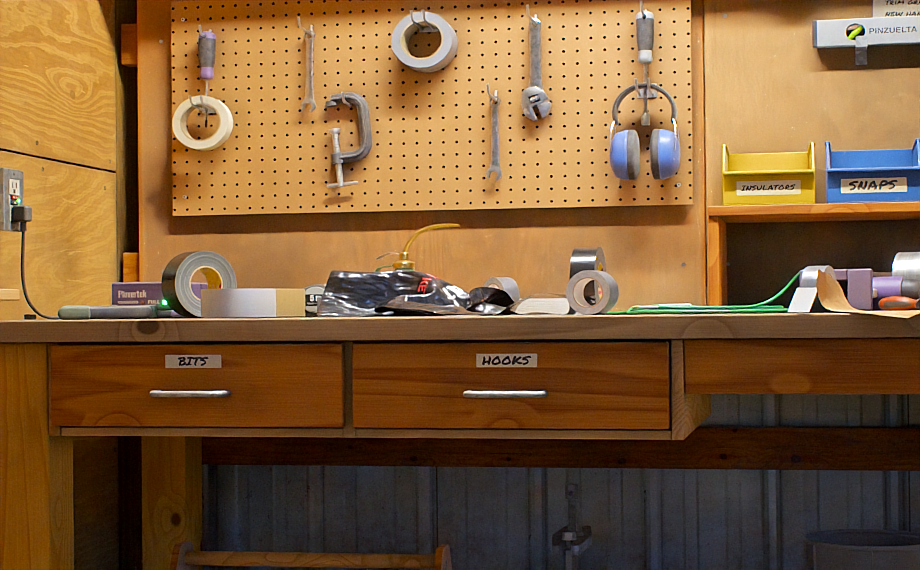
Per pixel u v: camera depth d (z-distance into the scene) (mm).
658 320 2344
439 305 2518
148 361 2523
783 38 2986
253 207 3167
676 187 3001
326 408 2464
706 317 2330
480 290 2632
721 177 3007
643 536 3231
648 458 3183
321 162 3140
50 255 2978
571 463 3214
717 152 3009
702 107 3015
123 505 3272
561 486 3258
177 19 3202
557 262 3068
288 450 3332
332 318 2443
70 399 2548
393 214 3133
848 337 2292
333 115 3136
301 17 3150
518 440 3236
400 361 2441
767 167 2977
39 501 2579
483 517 3289
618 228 3045
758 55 2995
